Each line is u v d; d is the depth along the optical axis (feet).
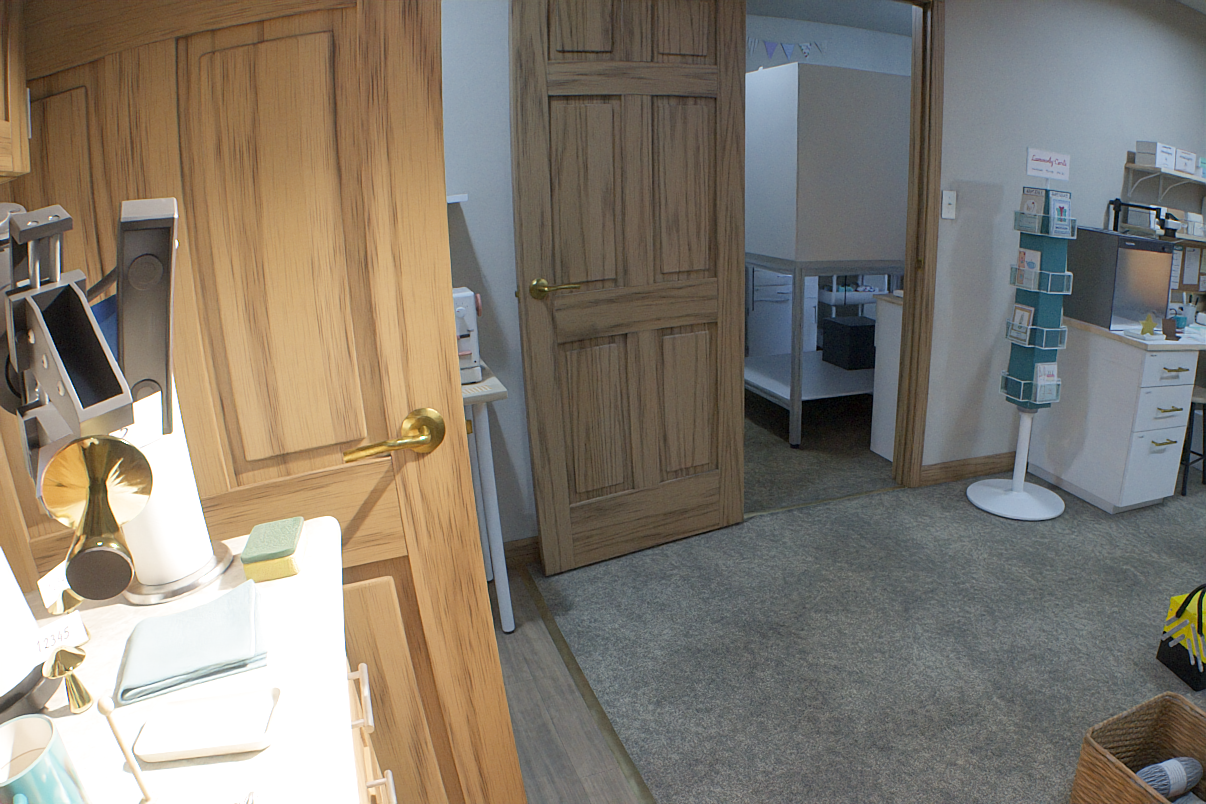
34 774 1.201
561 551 8.956
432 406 3.446
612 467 8.908
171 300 1.010
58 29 1.897
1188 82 10.433
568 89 6.774
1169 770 5.351
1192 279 12.312
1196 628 6.994
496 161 7.199
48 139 2.114
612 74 6.933
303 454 3.303
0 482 2.598
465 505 3.722
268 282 2.882
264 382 3.061
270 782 1.685
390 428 3.404
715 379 9.222
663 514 9.543
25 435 0.857
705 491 9.752
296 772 1.721
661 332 8.579
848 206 11.285
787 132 10.631
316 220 2.859
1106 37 9.440
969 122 9.246
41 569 2.852
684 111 7.537
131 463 0.795
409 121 2.826
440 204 3.054
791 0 13.384
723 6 7.165
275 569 2.555
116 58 2.103
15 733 1.320
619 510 9.176
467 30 6.406
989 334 10.910
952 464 11.605
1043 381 9.969
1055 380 10.058
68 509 0.772
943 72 8.715
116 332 0.977
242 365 2.983
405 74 2.719
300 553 2.654
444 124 6.784
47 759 1.241
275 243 2.822
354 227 2.967
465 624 3.990
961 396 11.171
